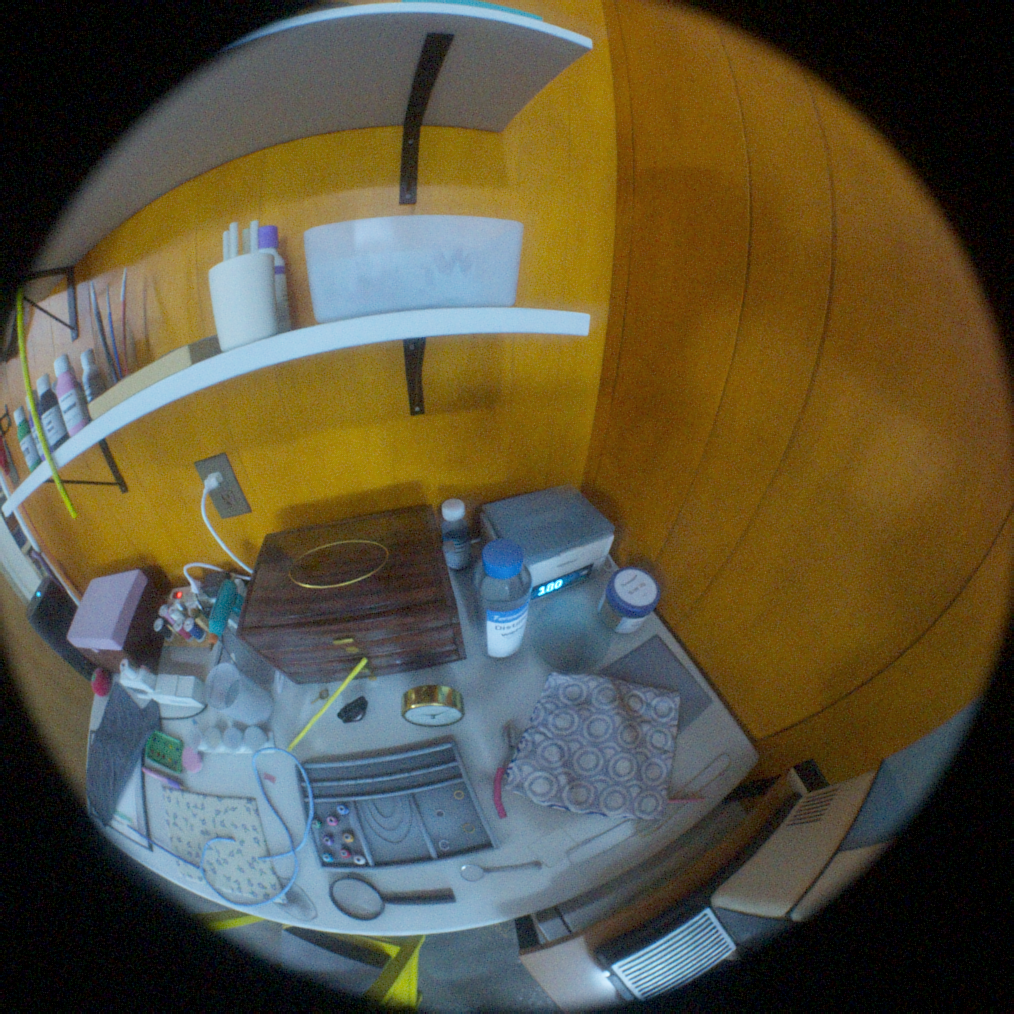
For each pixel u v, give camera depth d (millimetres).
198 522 341
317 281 256
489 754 265
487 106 133
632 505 477
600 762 242
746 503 271
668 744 248
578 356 447
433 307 333
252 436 325
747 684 260
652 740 259
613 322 413
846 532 151
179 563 352
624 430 460
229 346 140
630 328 383
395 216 242
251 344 124
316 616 250
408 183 209
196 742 158
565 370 455
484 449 488
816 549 185
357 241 245
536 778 233
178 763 115
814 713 149
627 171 243
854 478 139
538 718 302
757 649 253
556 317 188
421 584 293
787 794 106
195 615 291
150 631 239
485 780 237
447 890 110
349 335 149
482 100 121
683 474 361
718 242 196
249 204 147
